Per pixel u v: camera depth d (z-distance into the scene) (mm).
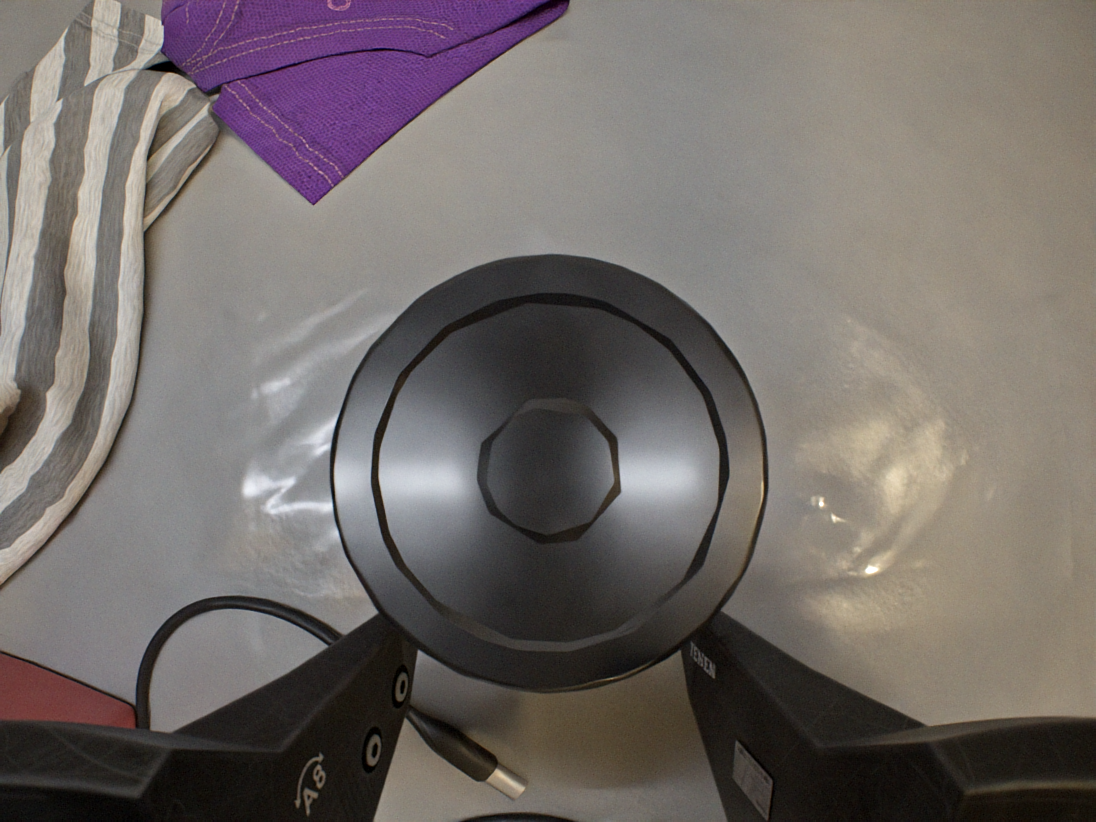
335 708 80
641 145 213
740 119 214
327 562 196
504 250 208
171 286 209
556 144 213
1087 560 192
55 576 196
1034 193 211
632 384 92
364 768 87
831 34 220
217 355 204
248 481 197
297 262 207
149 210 203
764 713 78
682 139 213
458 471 91
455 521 90
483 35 217
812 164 212
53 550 197
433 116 215
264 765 61
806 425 200
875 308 205
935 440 198
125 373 197
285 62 210
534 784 187
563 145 213
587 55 218
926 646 189
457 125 214
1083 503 194
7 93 220
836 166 212
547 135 213
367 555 89
